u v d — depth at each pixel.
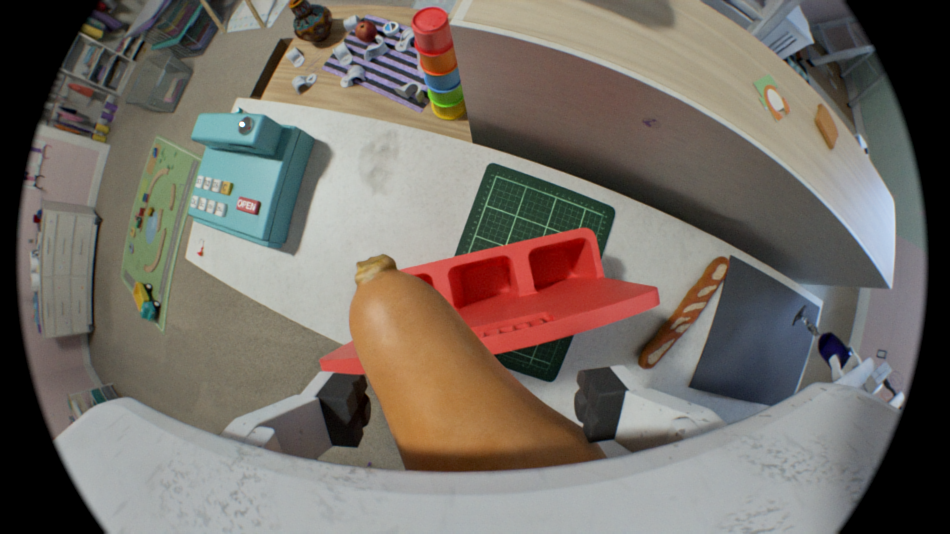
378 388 0.080
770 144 0.236
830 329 1.092
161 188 1.407
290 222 0.511
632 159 0.420
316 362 1.306
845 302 1.077
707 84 0.243
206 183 0.449
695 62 0.244
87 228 1.320
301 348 1.312
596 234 0.472
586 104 0.332
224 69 1.387
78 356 1.367
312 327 0.507
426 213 0.495
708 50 0.242
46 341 0.850
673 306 0.464
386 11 0.811
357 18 0.802
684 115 0.266
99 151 1.399
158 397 1.414
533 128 0.450
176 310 1.386
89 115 1.283
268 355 1.327
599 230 0.472
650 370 0.466
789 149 0.233
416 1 1.290
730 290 0.451
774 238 0.409
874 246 0.210
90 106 1.241
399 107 0.801
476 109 0.449
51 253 0.857
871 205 0.211
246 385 1.338
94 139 1.364
